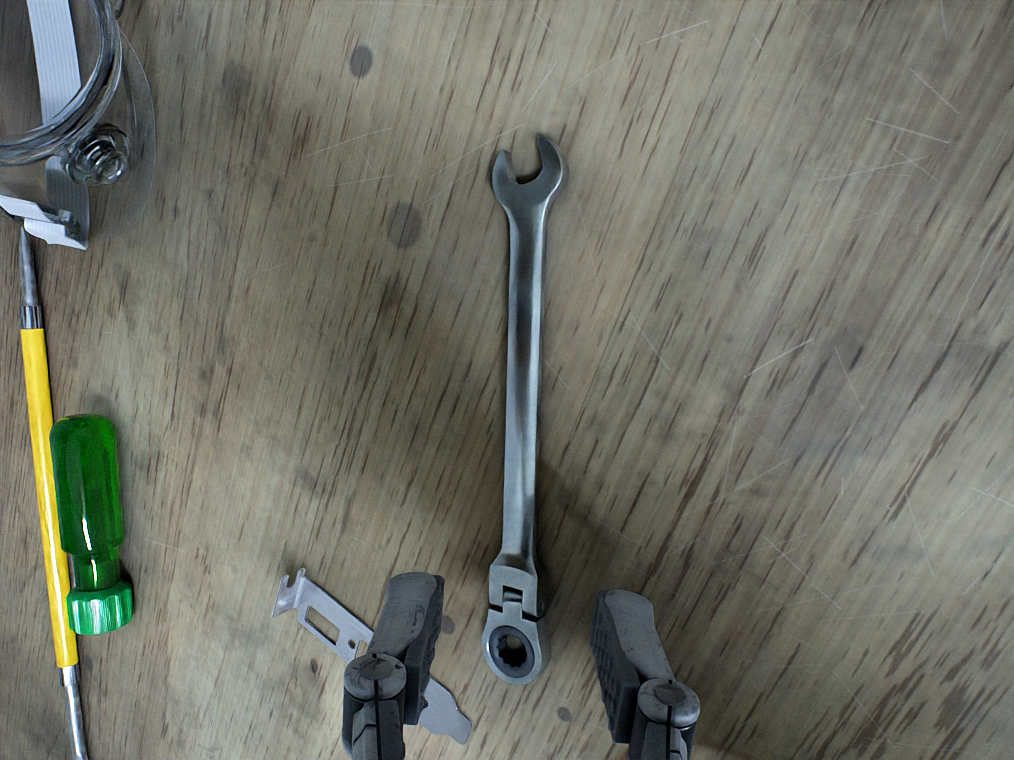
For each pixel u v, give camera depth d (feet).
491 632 0.675
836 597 0.530
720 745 0.592
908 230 0.475
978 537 0.477
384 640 0.480
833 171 0.494
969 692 0.491
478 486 0.686
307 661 0.848
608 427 0.608
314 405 0.786
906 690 0.512
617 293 0.589
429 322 0.691
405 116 0.675
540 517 0.655
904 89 0.466
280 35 0.744
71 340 1.029
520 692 0.692
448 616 0.726
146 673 1.041
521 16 0.601
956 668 0.493
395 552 0.752
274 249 0.788
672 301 0.566
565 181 0.593
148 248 0.906
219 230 0.831
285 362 0.801
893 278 0.484
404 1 0.659
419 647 0.476
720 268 0.543
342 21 0.699
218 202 0.826
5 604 1.262
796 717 0.556
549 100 0.598
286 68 0.745
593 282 0.598
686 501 0.581
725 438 0.558
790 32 0.497
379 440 0.744
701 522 0.577
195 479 0.916
